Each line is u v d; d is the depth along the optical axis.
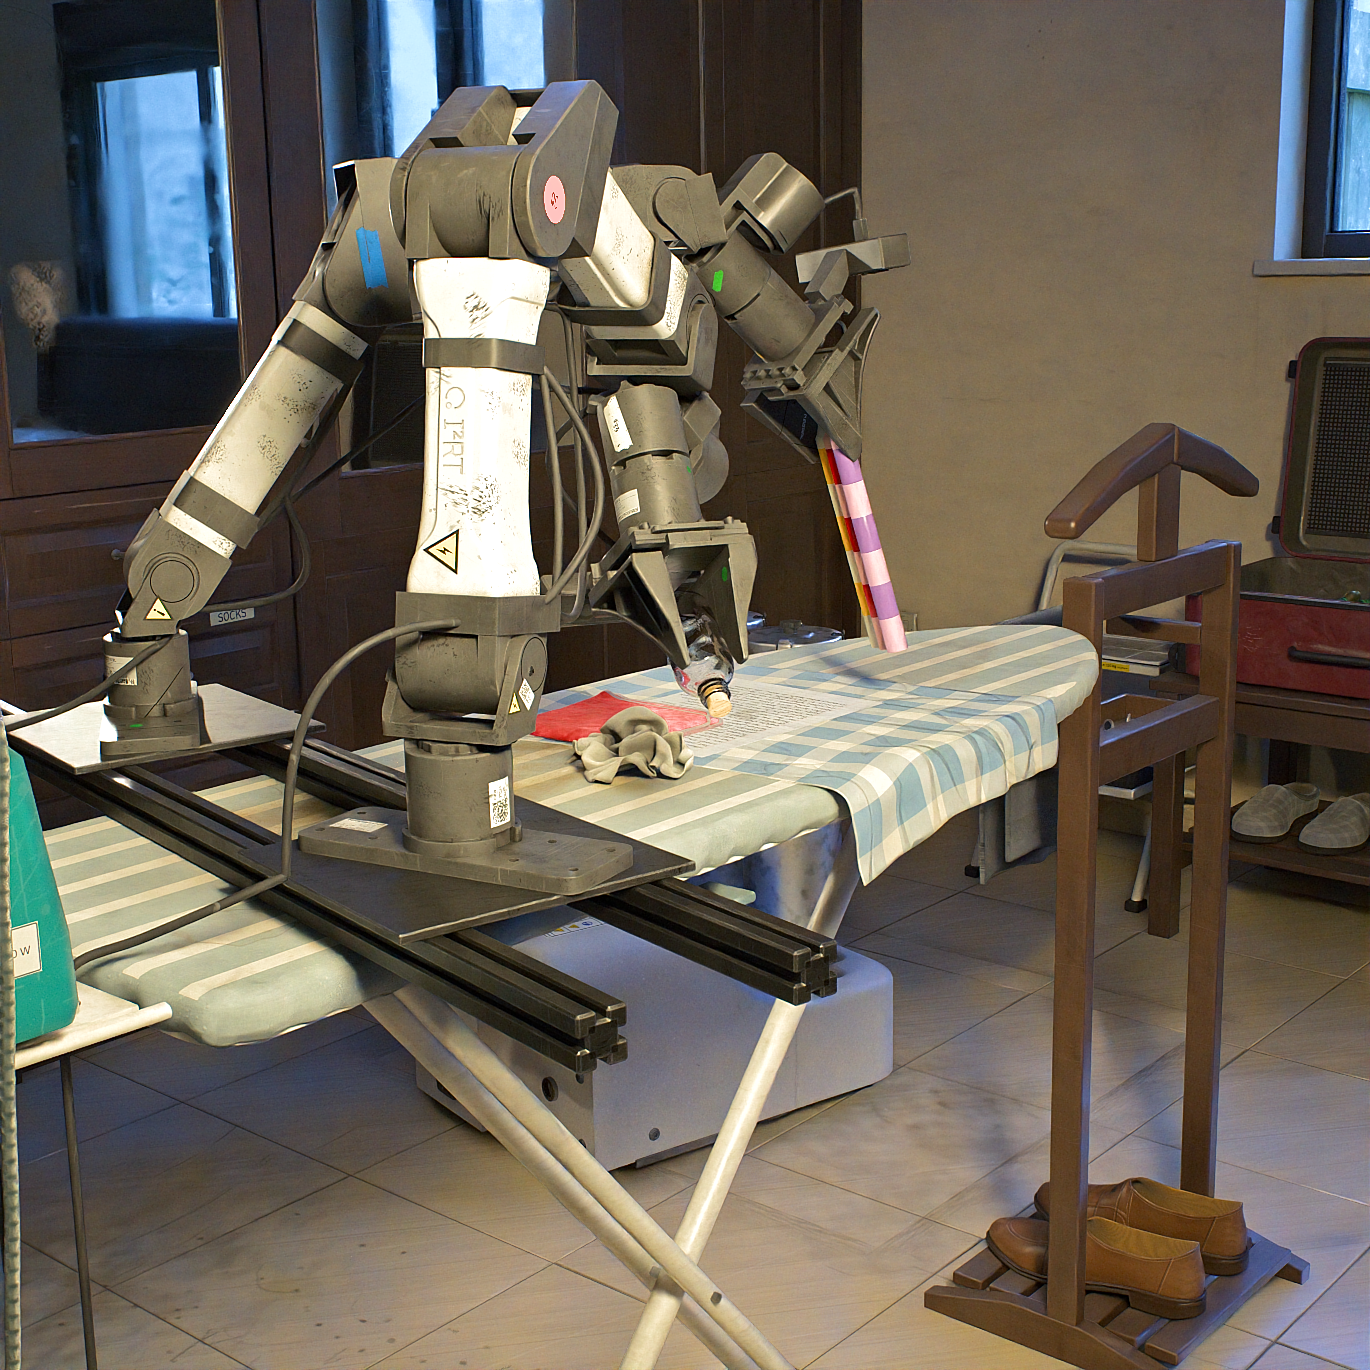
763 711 1.663
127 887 1.228
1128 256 4.159
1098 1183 2.749
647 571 1.263
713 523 1.289
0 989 0.911
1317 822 3.658
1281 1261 2.447
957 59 4.342
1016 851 2.320
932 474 4.573
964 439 4.500
